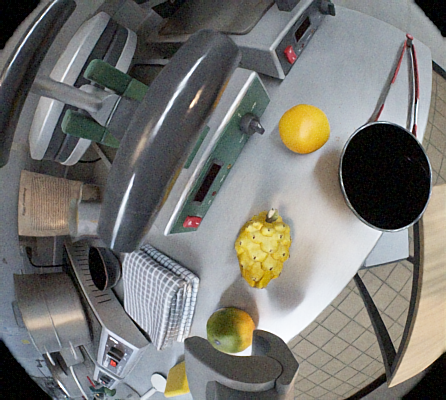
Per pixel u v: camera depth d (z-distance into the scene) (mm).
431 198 140
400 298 705
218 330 223
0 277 306
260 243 205
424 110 160
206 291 308
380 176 192
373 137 181
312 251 238
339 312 890
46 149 152
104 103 92
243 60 264
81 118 105
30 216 306
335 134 235
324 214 236
